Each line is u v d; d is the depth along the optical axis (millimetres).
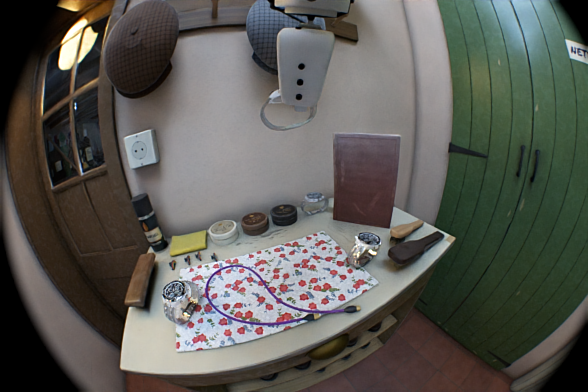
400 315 528
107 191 421
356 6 432
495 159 417
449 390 253
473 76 398
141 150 298
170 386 301
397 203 852
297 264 339
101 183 398
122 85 199
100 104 206
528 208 300
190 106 355
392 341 688
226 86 381
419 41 554
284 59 128
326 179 604
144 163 310
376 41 518
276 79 431
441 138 644
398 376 465
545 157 216
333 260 344
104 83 192
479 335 400
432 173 728
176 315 195
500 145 386
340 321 216
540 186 248
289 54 125
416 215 857
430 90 618
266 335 193
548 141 193
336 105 535
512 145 339
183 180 401
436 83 577
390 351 629
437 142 668
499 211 421
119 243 485
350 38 460
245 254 373
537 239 251
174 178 388
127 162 307
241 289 275
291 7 129
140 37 159
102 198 411
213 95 374
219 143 420
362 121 599
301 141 523
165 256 338
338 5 120
